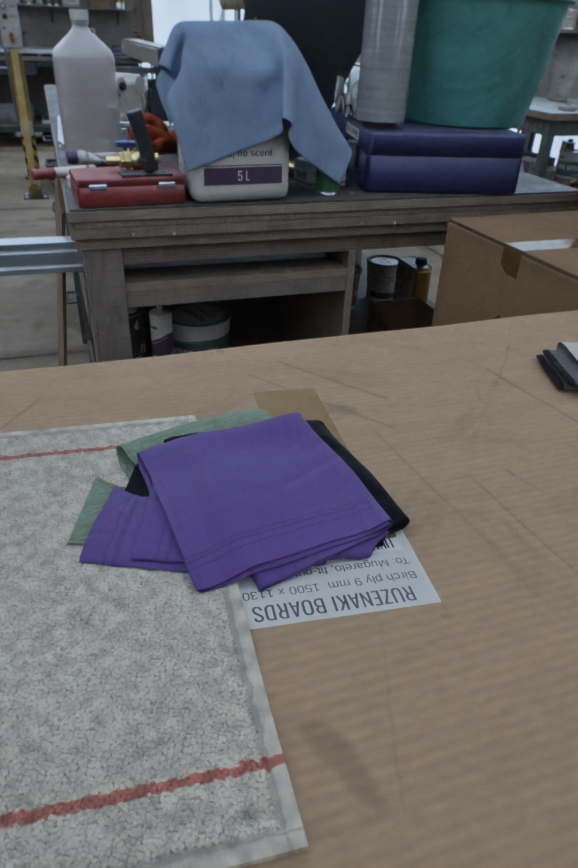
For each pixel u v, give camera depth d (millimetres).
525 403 615
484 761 309
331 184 1264
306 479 456
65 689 329
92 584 391
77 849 266
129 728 312
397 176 1305
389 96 1242
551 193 1398
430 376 656
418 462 523
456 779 301
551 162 4101
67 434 531
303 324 1670
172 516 422
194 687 333
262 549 406
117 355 1286
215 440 485
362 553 423
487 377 659
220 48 1061
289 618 380
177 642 357
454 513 469
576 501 487
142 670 341
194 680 337
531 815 289
